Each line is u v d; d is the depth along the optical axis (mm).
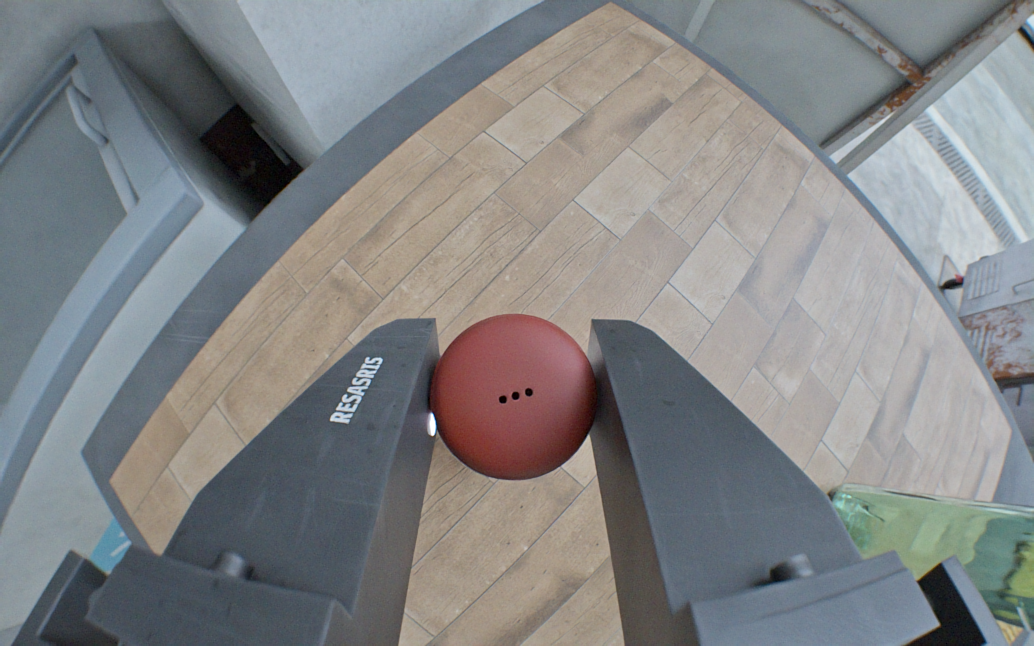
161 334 193
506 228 210
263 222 210
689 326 203
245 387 187
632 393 75
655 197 218
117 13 328
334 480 56
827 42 471
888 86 455
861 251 220
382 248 206
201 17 256
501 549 177
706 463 59
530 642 166
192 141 479
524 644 166
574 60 240
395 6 250
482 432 83
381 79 305
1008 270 787
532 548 177
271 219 211
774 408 195
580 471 186
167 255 261
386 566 53
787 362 201
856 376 201
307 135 329
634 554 55
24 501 212
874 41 391
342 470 58
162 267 263
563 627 168
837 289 213
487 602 170
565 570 175
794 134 242
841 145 631
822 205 226
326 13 211
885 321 210
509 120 226
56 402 218
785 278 212
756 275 211
